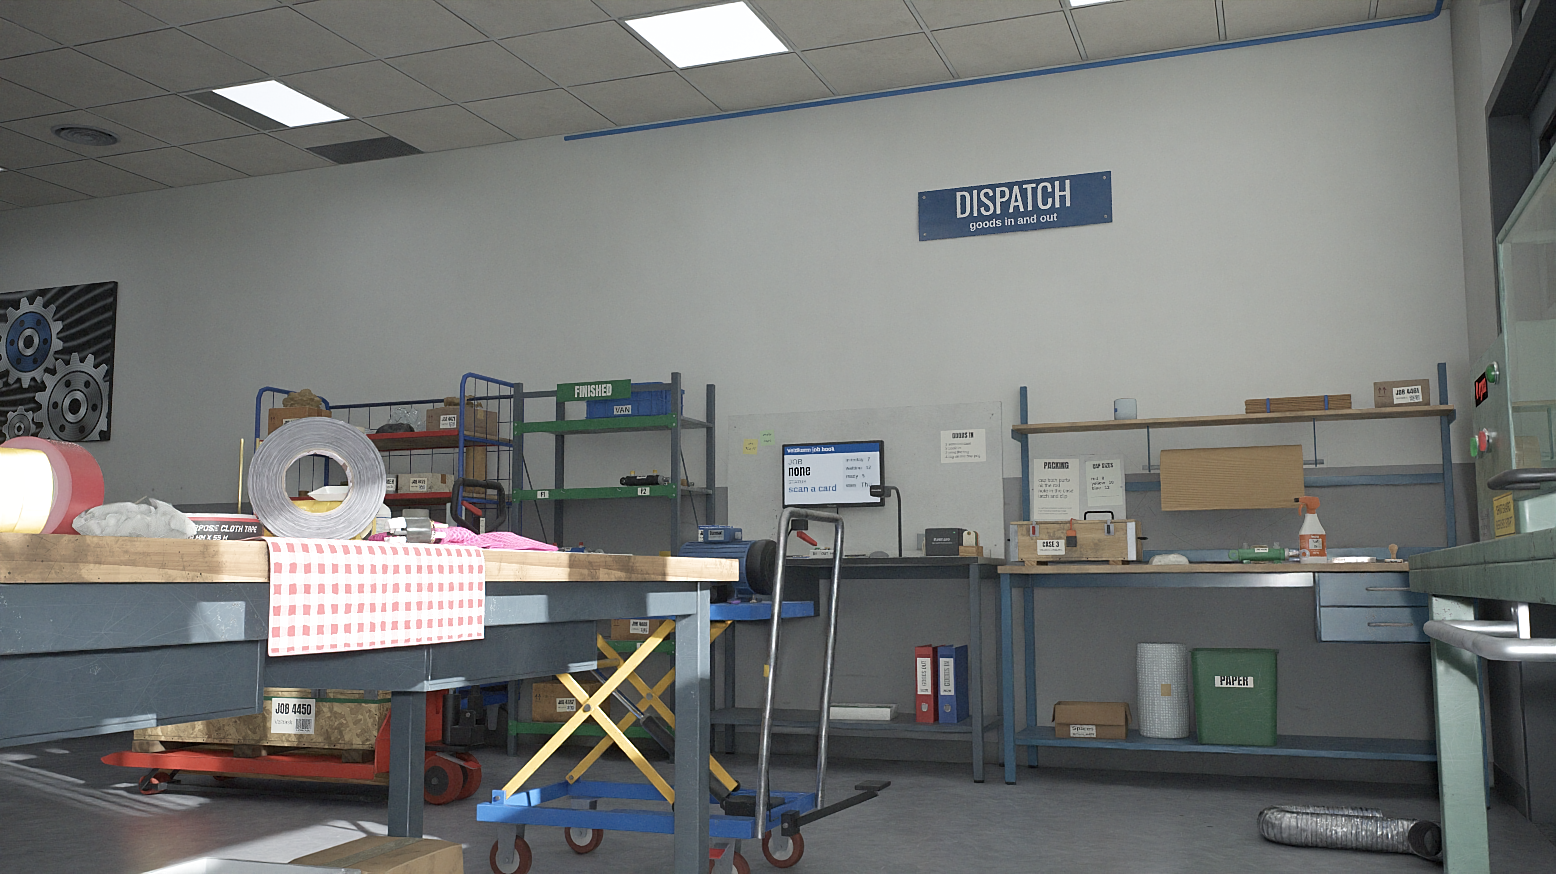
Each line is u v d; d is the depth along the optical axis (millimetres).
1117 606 5828
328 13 5564
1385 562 5176
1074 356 5998
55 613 1157
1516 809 4757
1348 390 5581
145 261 8021
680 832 2383
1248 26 5738
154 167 7603
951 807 4816
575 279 6956
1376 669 5444
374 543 1495
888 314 6329
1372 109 5654
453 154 7304
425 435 6452
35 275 8330
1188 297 5846
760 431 6469
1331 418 5466
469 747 4947
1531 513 1438
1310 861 3879
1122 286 5952
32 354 8233
